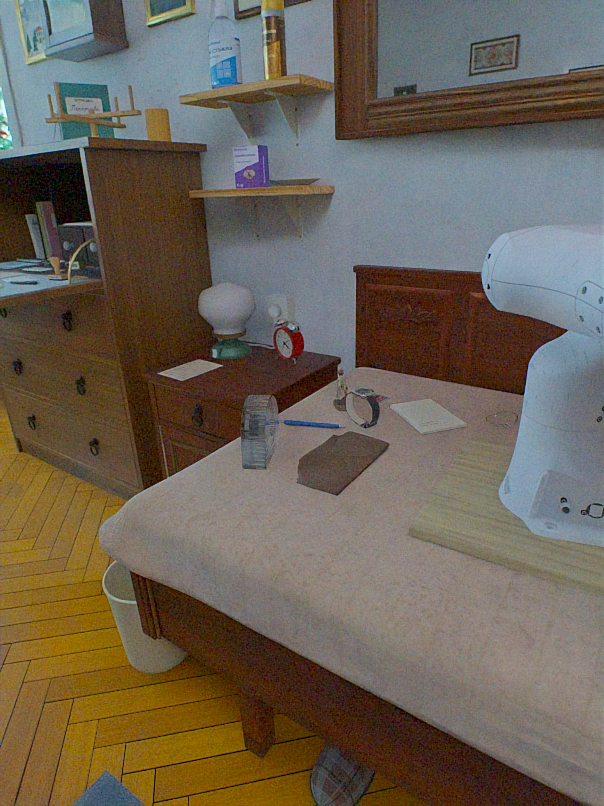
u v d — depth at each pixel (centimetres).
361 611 59.6
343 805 82.3
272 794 86.5
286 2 123.8
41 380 175.7
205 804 85.2
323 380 145.8
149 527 78.7
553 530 66.7
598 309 48.6
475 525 69.8
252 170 135.3
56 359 165.0
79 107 161.7
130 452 158.3
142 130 166.6
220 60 130.1
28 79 190.4
